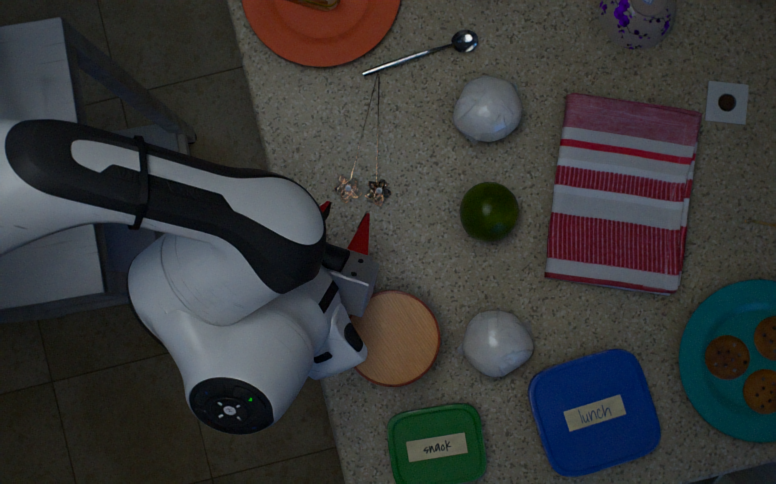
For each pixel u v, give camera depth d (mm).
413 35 1064
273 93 1060
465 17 1066
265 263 636
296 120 1059
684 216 1038
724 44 1067
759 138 1062
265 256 632
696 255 1055
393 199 1055
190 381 676
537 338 1049
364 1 1061
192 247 661
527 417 1045
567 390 996
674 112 1040
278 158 1056
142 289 688
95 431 1945
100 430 1945
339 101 1060
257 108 1059
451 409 1000
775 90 1065
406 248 1053
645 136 1050
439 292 1051
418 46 1064
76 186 543
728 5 1069
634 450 994
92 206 558
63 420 1945
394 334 955
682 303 1052
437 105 1061
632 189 1047
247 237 623
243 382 662
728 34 1067
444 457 999
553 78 1063
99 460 1942
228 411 681
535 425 1045
